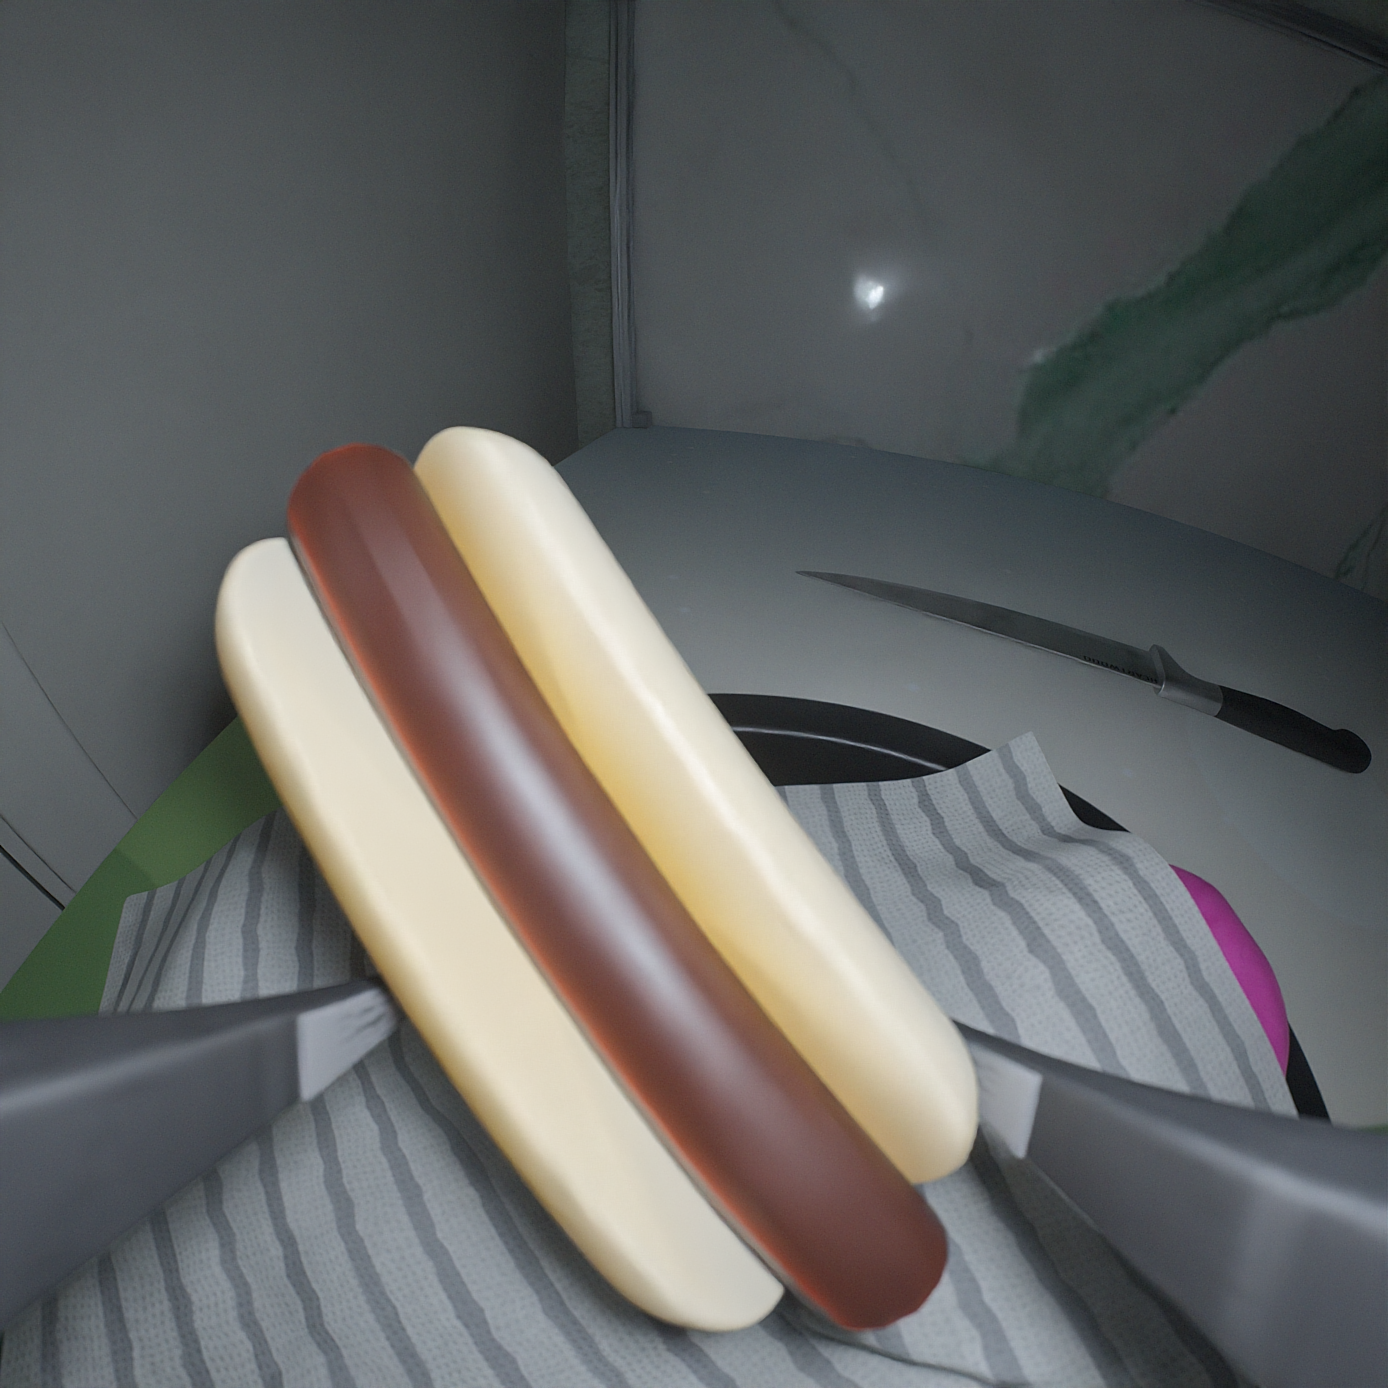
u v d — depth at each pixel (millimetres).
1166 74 243
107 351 174
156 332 198
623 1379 70
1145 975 108
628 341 568
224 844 181
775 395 588
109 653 226
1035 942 124
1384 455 359
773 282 508
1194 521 518
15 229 101
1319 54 166
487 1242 94
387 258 345
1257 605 375
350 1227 85
